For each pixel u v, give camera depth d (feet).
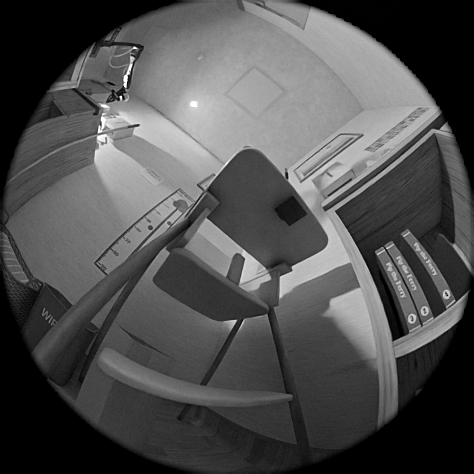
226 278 1.110
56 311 0.496
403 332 0.331
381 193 0.606
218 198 1.340
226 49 2.883
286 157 5.946
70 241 1.244
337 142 3.623
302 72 3.135
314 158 4.410
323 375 0.771
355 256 0.501
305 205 1.185
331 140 4.074
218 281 1.073
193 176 4.416
